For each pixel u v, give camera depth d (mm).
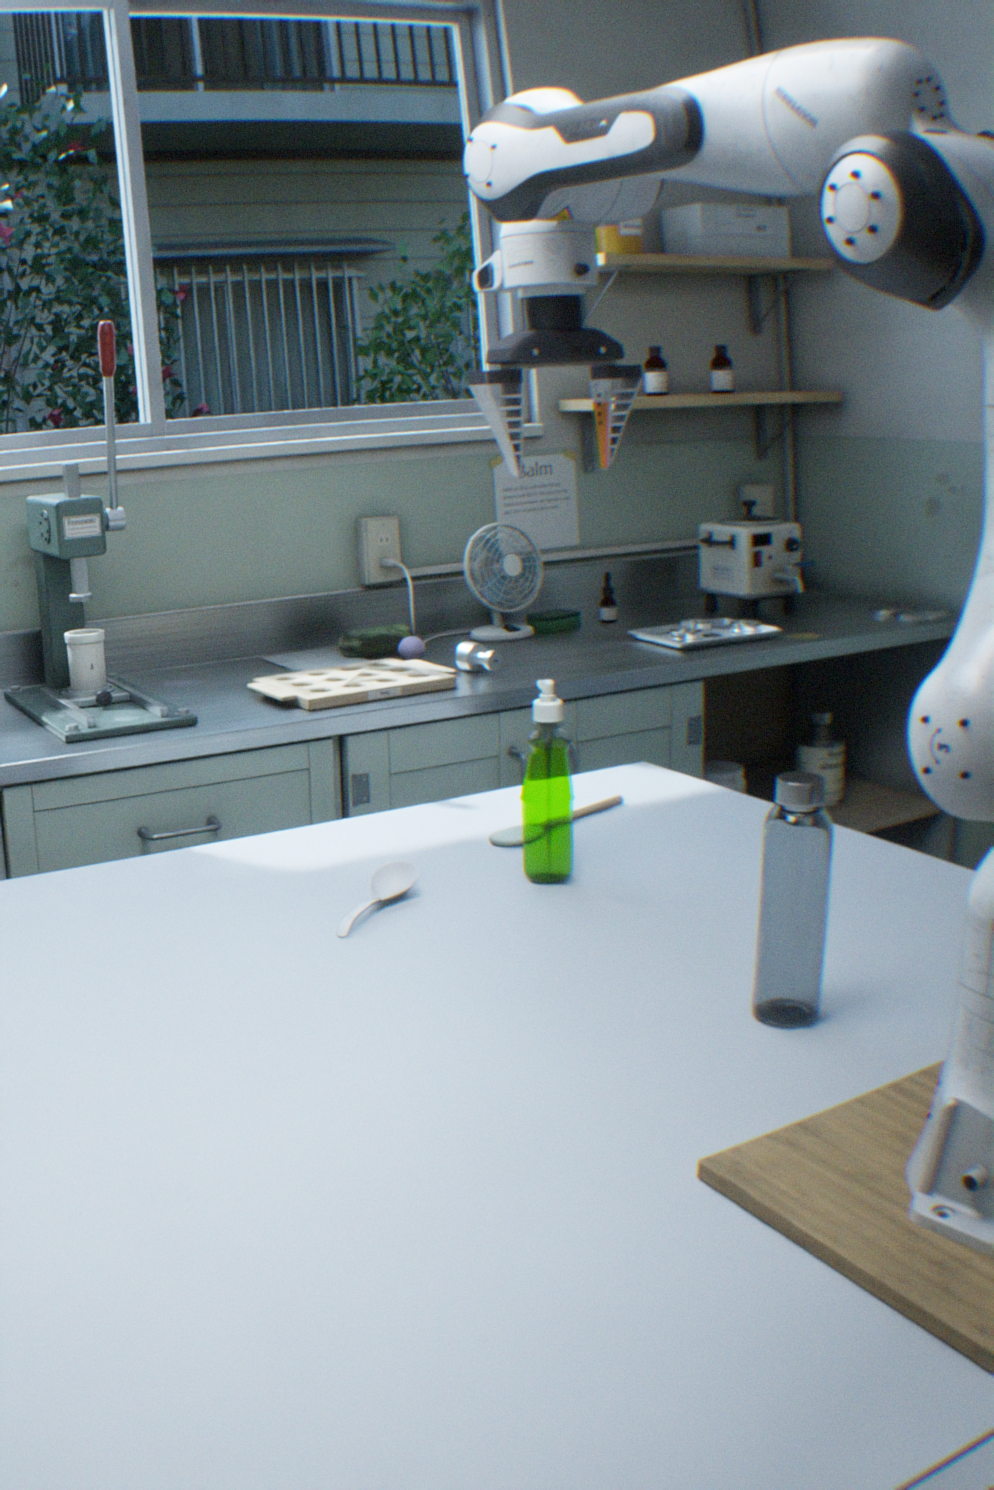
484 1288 866
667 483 2868
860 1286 785
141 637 2629
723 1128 1011
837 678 2869
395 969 1400
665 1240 883
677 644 2386
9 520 2551
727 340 2849
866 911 1377
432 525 2751
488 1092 1127
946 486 2495
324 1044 1254
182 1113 1156
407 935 1485
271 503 2663
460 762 2231
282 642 2697
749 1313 786
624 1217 919
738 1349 755
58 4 2441
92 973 1473
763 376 2888
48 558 2407
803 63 827
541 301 1213
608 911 1481
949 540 2510
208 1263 938
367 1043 1245
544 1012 1261
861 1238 811
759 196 2809
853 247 760
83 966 1494
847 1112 969
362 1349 823
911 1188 851
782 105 845
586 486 2821
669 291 2793
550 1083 1127
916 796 2654
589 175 1001
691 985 1271
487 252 2766
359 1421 756
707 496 2900
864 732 2804
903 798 2653
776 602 2798
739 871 1546
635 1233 898
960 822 2571
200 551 2647
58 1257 964
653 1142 1010
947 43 2222
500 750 2242
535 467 2781
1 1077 1254
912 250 726
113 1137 1128
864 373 2668
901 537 2643
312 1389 791
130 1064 1256
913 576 2626
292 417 2730
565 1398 745
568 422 2787
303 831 1880
